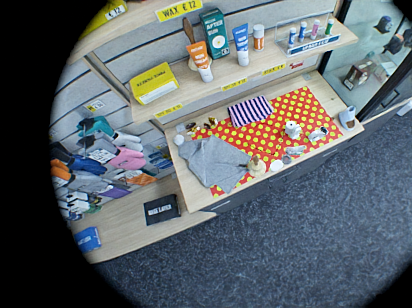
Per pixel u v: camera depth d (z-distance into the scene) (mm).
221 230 1459
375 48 1024
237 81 544
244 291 1268
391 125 1761
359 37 865
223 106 913
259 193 1310
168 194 1301
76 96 501
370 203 1476
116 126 705
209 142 818
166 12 295
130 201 1289
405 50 1284
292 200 1528
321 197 1524
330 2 618
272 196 1549
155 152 961
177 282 1305
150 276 1323
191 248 1410
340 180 1572
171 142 847
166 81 497
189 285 1295
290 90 933
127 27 285
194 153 786
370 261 1291
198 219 1223
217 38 517
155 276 1323
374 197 1493
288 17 616
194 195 743
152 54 524
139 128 784
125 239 1178
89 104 552
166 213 1185
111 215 1249
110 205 1280
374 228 1392
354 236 1381
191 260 1372
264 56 576
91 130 568
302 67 921
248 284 1288
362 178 1566
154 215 1182
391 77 605
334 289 1232
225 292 1269
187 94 529
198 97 533
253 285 1283
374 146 1681
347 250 1342
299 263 1330
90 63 445
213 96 824
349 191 1529
